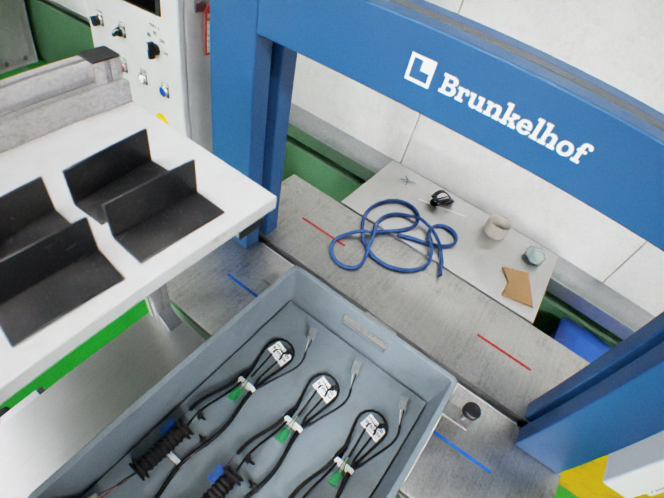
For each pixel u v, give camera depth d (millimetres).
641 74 1042
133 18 868
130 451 624
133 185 397
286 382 765
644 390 579
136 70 979
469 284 1185
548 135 475
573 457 765
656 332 600
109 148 368
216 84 791
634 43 1010
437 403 691
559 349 1073
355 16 538
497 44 496
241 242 1091
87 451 513
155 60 907
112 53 462
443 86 522
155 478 605
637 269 1359
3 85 385
